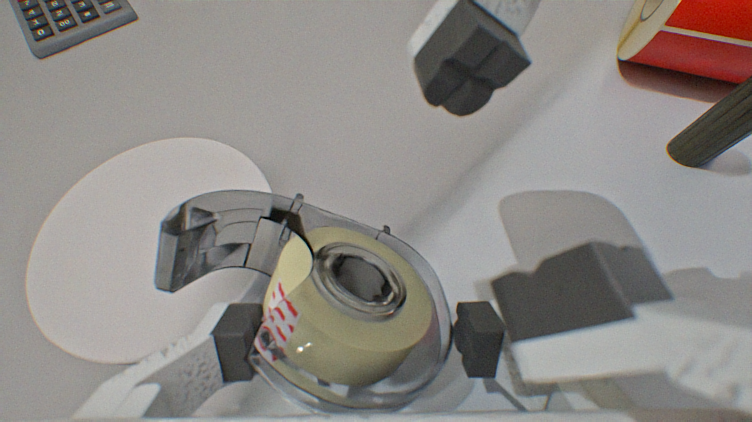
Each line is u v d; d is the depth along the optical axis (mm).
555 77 282
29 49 327
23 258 225
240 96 287
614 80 278
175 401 80
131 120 279
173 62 310
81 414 63
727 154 241
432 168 245
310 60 304
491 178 239
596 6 324
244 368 92
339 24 326
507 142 253
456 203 231
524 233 219
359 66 298
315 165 251
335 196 238
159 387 69
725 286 199
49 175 256
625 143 249
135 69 308
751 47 221
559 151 248
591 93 273
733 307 193
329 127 267
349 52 307
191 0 355
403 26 321
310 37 319
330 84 289
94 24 324
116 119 280
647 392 176
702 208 222
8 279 219
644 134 252
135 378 72
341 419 55
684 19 222
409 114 270
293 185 243
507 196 232
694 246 211
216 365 90
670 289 199
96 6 335
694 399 173
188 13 344
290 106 279
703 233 214
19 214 241
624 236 215
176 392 80
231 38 323
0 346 199
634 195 229
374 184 241
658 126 255
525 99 272
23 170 259
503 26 65
